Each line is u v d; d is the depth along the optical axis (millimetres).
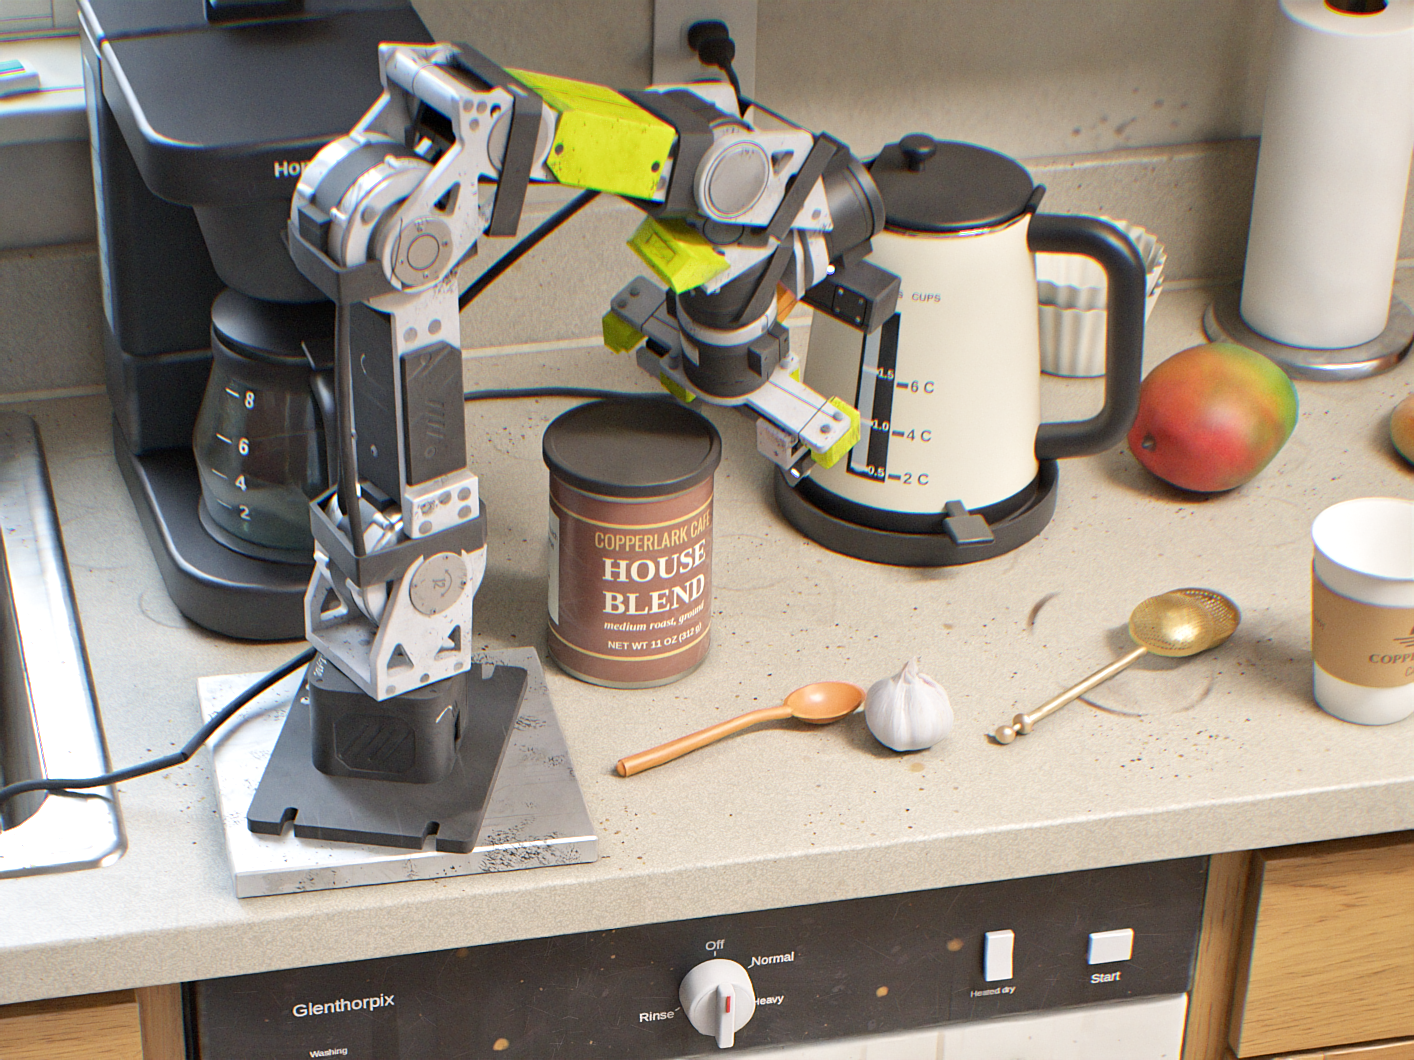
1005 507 2378
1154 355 2594
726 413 2525
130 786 2175
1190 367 2404
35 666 2270
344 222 1927
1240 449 2392
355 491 2005
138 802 2162
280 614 2276
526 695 2220
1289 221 2529
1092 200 2618
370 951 2106
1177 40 2581
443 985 2162
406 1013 2168
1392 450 2493
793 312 2621
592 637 2242
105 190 2288
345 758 2129
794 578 2360
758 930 2187
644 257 2072
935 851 2149
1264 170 2534
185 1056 2176
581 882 2108
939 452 2337
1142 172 2613
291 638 2301
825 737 2220
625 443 2210
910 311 2291
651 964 2185
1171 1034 2311
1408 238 2692
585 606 2232
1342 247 2528
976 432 2336
